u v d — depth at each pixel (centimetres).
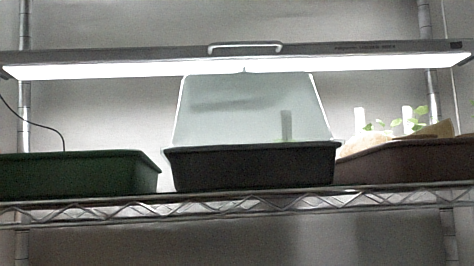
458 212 107.3
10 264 100.1
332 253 104.4
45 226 57.1
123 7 109.9
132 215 103.1
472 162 63.9
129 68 81.6
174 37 109.6
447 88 111.6
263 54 79.9
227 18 111.0
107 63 79.1
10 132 104.2
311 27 111.9
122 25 109.3
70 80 106.7
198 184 61.5
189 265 102.2
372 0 113.8
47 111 105.3
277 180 62.2
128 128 105.8
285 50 80.3
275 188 61.7
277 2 112.3
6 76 84.1
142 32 109.3
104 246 101.8
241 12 111.4
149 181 79.4
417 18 113.8
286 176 62.3
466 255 106.0
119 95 106.8
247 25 111.0
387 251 105.1
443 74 112.0
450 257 101.0
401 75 111.4
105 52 78.4
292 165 62.4
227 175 61.8
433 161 63.6
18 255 95.8
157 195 58.4
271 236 104.1
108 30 108.9
